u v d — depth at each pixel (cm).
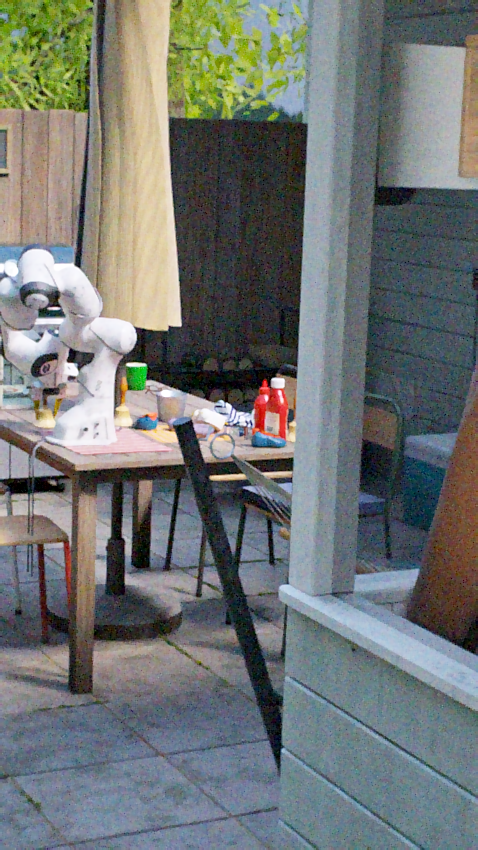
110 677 515.1
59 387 529.4
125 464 484.4
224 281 890.3
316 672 285.2
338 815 280.3
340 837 280.0
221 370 859.6
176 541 694.8
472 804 243.2
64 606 564.5
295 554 290.3
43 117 828.5
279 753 367.6
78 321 494.9
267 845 396.1
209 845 394.3
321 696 285.8
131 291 540.1
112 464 482.5
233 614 356.9
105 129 536.8
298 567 289.5
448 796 249.0
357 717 273.0
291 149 895.0
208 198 877.5
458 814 246.7
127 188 535.3
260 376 910.3
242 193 886.1
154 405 588.5
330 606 280.2
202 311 887.3
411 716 257.6
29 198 832.4
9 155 822.0
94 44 536.4
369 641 264.4
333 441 282.3
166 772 438.8
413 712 257.0
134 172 537.9
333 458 282.9
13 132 822.8
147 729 470.4
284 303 909.3
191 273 880.6
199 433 524.0
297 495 288.6
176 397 550.0
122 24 533.1
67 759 445.5
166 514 744.5
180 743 460.4
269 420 522.2
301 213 904.5
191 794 424.6
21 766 439.3
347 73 271.3
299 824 293.4
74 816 408.1
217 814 412.5
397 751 261.9
